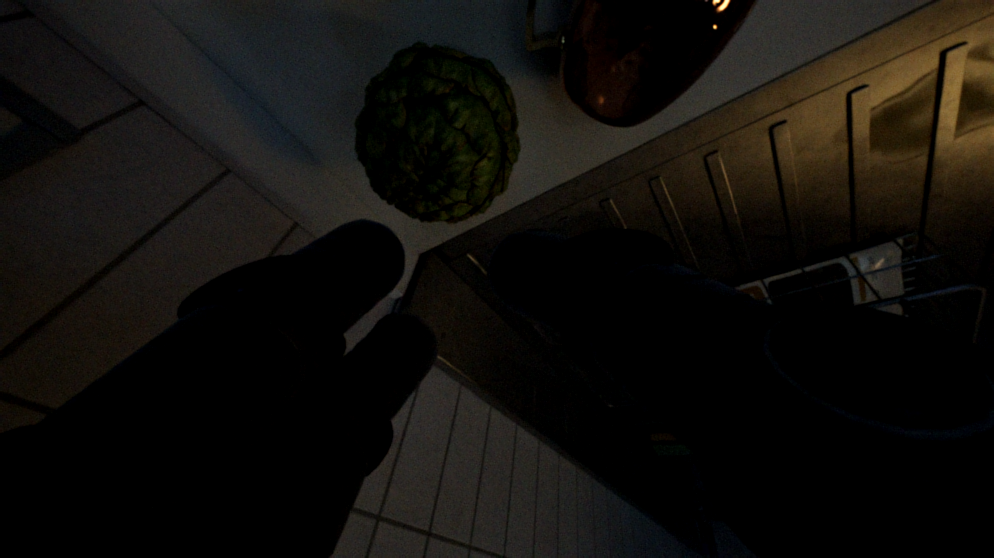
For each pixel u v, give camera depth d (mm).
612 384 675
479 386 460
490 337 516
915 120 290
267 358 56
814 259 403
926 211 341
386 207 402
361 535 303
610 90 205
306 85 313
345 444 73
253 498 60
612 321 63
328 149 357
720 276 442
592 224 412
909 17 240
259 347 55
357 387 79
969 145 297
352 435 78
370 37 278
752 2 173
